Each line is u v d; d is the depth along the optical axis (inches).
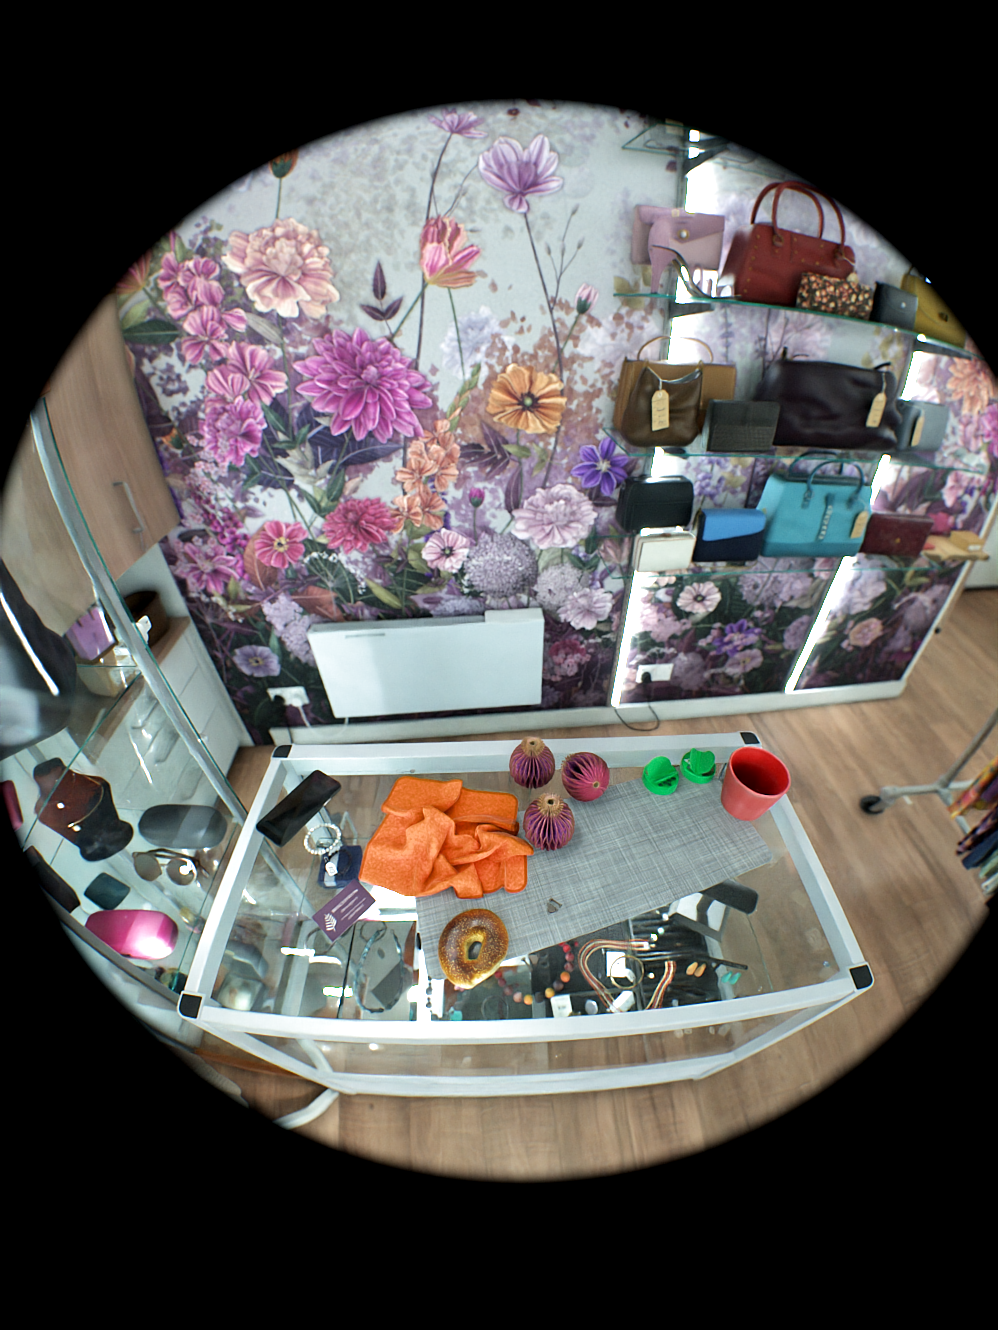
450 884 26.92
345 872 37.85
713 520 52.93
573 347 48.92
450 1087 37.52
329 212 38.73
